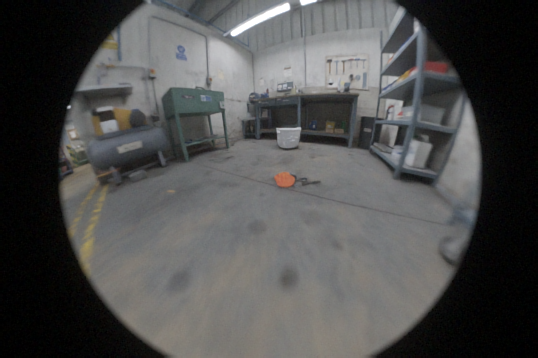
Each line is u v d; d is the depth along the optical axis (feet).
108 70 1.832
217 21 7.708
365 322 0.447
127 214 1.493
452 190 1.250
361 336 0.373
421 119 1.700
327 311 0.592
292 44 6.260
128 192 2.200
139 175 2.864
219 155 4.998
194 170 3.476
